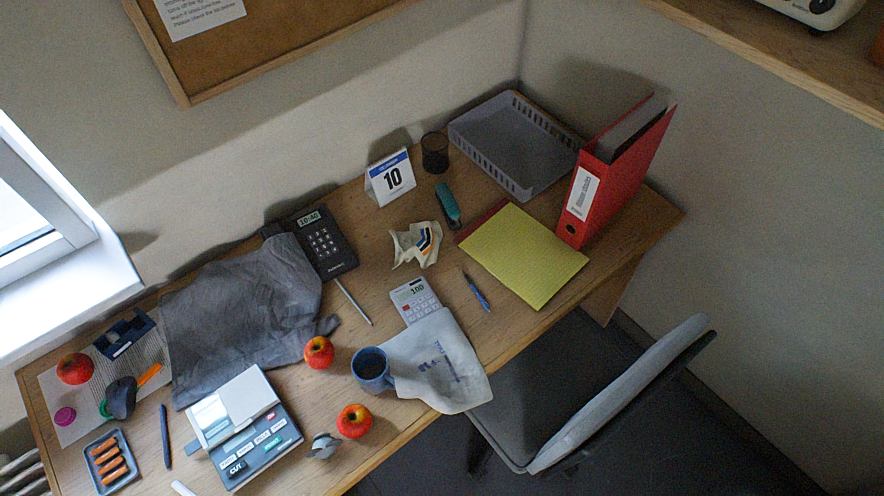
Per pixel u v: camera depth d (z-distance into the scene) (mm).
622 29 1310
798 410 1522
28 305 1061
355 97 1346
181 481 1086
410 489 1742
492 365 1207
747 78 1121
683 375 1877
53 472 1105
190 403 1170
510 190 1485
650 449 1791
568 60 1516
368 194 1512
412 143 1618
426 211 1471
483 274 1348
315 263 1344
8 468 1245
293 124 1277
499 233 1410
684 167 1383
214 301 1302
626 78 1381
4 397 1270
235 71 1073
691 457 1772
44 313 1049
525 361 1506
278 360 1215
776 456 1702
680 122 1318
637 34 1283
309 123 1307
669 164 1419
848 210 1098
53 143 959
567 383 1453
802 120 1076
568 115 1642
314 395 1180
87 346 1268
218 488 1076
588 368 1477
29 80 871
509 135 1628
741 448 1784
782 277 1320
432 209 1475
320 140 1367
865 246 1110
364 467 1090
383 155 1568
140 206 1159
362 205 1491
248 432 1102
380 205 1479
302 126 1299
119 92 973
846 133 1022
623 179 1267
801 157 1118
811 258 1227
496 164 1560
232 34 1018
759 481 1724
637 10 1248
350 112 1370
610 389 1027
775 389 1552
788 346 1424
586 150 1172
